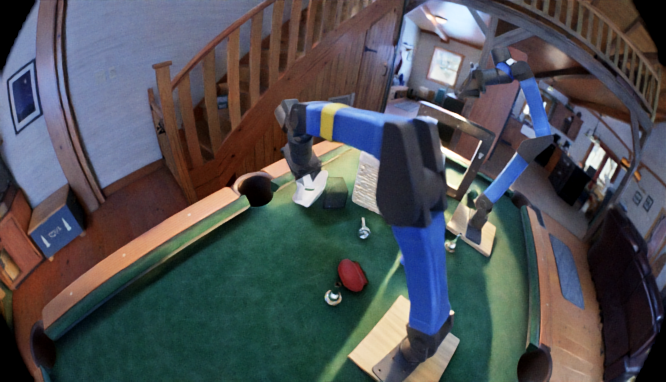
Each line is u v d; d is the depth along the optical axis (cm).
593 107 212.6
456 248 64.0
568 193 307.3
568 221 238.4
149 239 42.6
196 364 27.6
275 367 31.9
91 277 27.0
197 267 45.5
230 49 114.6
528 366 31.4
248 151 178.4
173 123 108.9
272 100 171.2
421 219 22.9
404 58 573.4
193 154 133.8
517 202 100.0
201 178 148.8
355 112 28.6
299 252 55.7
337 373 32.8
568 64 169.5
